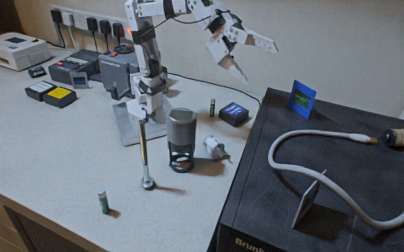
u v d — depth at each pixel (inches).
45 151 21.79
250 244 10.66
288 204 11.71
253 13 27.72
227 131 25.45
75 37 40.31
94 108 27.46
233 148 23.43
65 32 40.68
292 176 13.13
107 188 19.00
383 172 13.74
